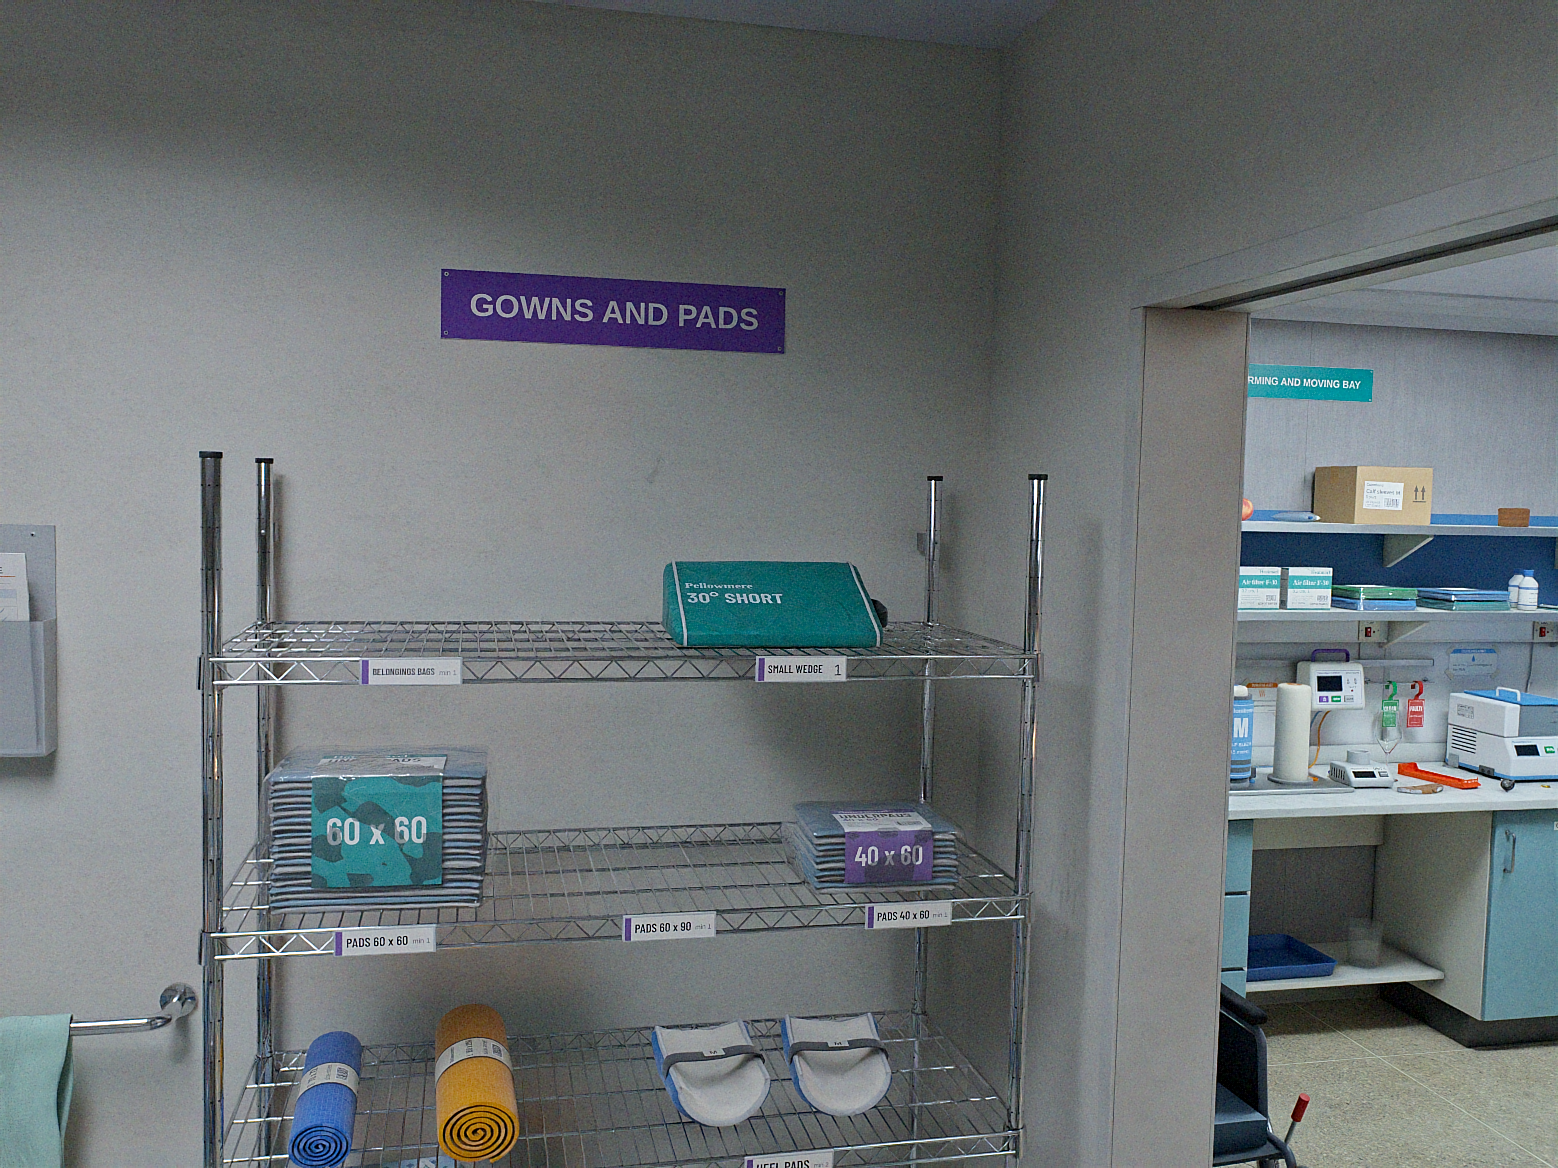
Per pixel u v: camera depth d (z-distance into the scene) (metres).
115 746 2.044
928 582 2.255
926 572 2.258
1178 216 1.703
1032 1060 2.119
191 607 2.055
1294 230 1.461
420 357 2.104
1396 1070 4.337
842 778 2.305
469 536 2.139
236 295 2.039
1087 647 1.943
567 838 2.207
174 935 2.081
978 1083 2.342
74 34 1.966
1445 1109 4.064
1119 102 1.861
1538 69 1.127
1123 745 1.819
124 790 2.051
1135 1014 1.848
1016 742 2.193
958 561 2.325
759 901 2.287
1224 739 1.850
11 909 2.027
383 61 2.063
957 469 2.313
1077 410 1.982
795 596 1.941
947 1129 2.393
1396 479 4.597
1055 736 2.047
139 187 1.999
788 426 2.242
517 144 2.115
